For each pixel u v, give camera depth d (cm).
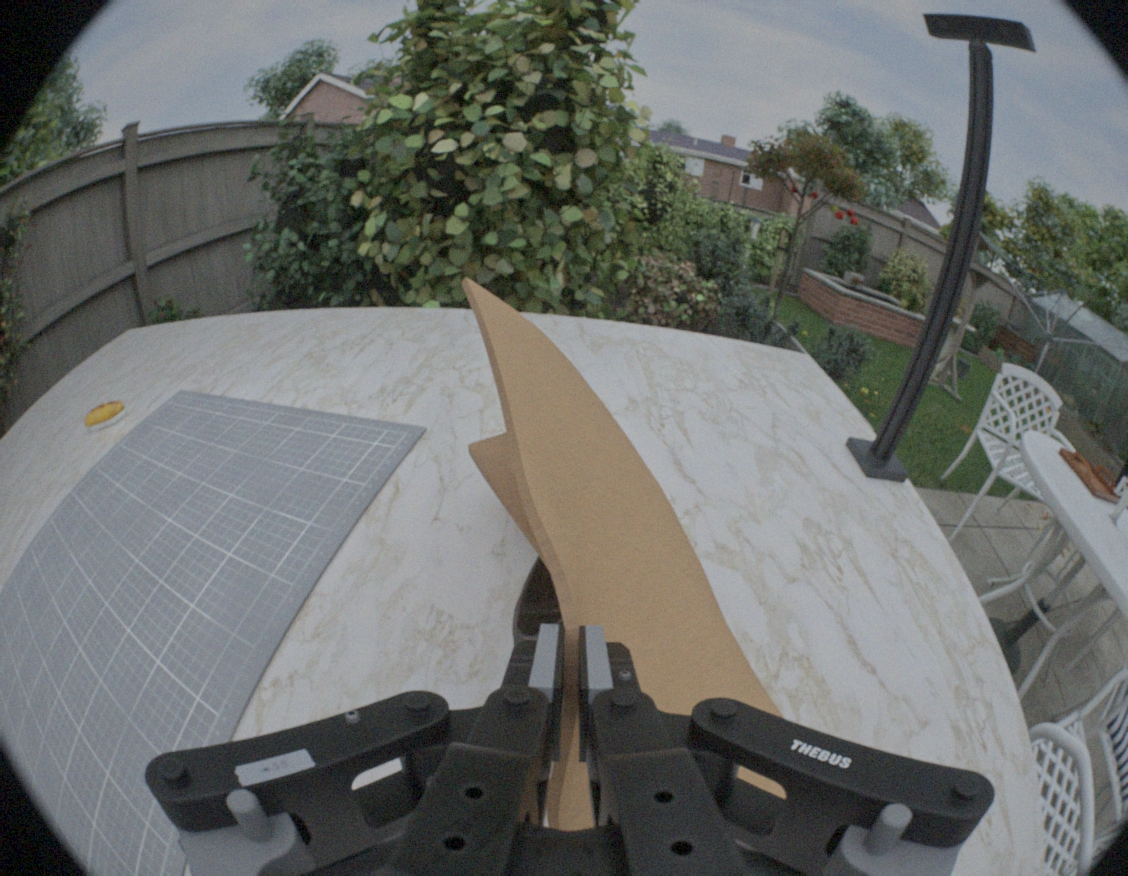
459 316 60.3
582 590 13.0
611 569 15.1
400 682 17.0
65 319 66.4
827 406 46.4
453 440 33.9
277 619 17.8
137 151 70.1
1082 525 42.4
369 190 101.8
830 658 19.4
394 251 102.2
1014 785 8.3
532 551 25.2
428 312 61.6
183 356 47.4
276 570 20.5
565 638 10.4
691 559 18.7
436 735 5.6
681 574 17.5
